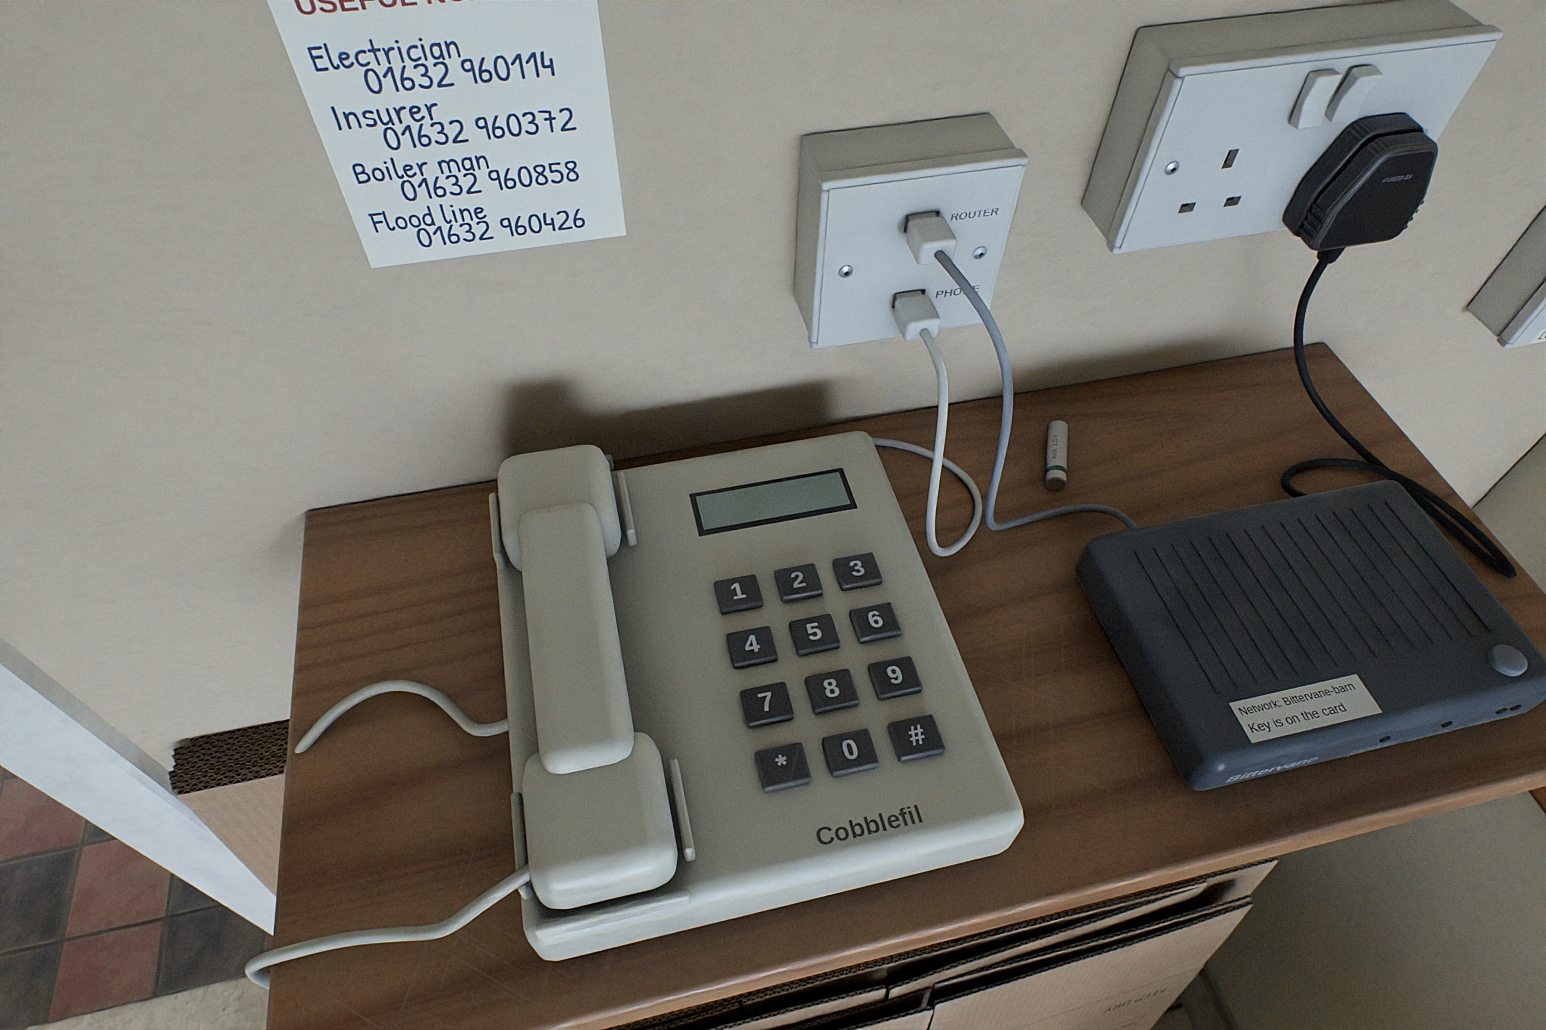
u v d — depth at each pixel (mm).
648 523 432
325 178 351
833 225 376
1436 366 626
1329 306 550
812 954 358
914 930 364
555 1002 346
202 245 361
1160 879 386
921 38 363
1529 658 402
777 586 410
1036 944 849
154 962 1499
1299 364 494
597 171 374
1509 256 549
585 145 364
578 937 329
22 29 292
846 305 411
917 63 371
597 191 381
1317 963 1156
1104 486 501
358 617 445
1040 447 518
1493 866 880
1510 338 556
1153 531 441
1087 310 505
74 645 526
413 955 356
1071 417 532
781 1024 819
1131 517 489
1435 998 979
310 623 443
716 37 344
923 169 367
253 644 563
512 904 367
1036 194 435
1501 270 555
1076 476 505
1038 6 364
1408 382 634
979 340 503
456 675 428
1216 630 408
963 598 457
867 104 379
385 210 366
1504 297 556
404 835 383
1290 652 402
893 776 360
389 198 363
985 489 499
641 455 512
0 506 437
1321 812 394
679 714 374
